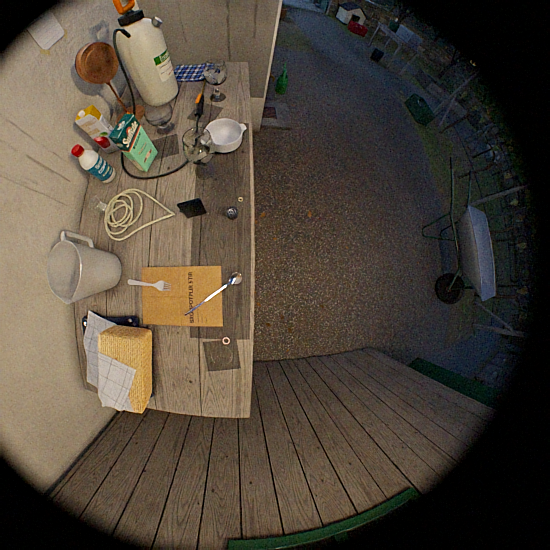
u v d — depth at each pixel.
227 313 0.452
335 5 1.726
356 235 1.351
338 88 1.582
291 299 1.294
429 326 1.244
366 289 1.299
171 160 0.502
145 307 0.448
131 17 0.191
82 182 0.492
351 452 0.349
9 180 0.219
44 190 0.338
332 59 1.693
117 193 0.490
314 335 1.260
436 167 1.478
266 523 0.152
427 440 0.236
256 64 0.770
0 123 0.142
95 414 0.440
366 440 0.381
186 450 0.431
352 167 1.429
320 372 0.980
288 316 1.279
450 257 1.332
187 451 0.426
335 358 1.143
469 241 0.788
